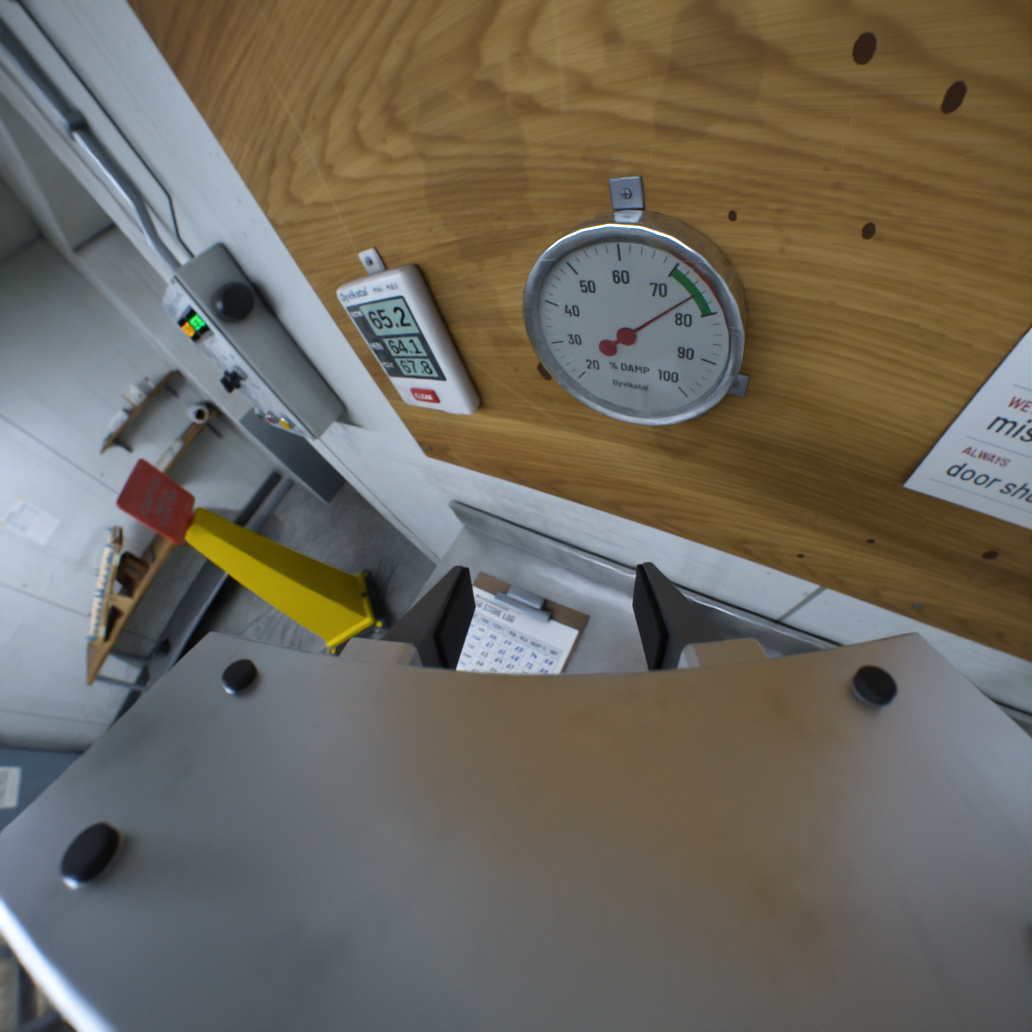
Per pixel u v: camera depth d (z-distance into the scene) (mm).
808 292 111
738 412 189
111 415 1333
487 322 237
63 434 1122
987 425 89
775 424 179
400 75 98
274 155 158
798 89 56
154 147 184
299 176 171
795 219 91
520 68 85
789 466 195
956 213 54
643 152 100
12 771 804
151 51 101
